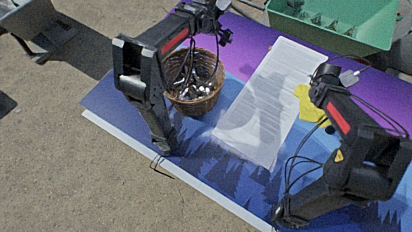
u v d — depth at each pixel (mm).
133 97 407
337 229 596
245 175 664
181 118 755
